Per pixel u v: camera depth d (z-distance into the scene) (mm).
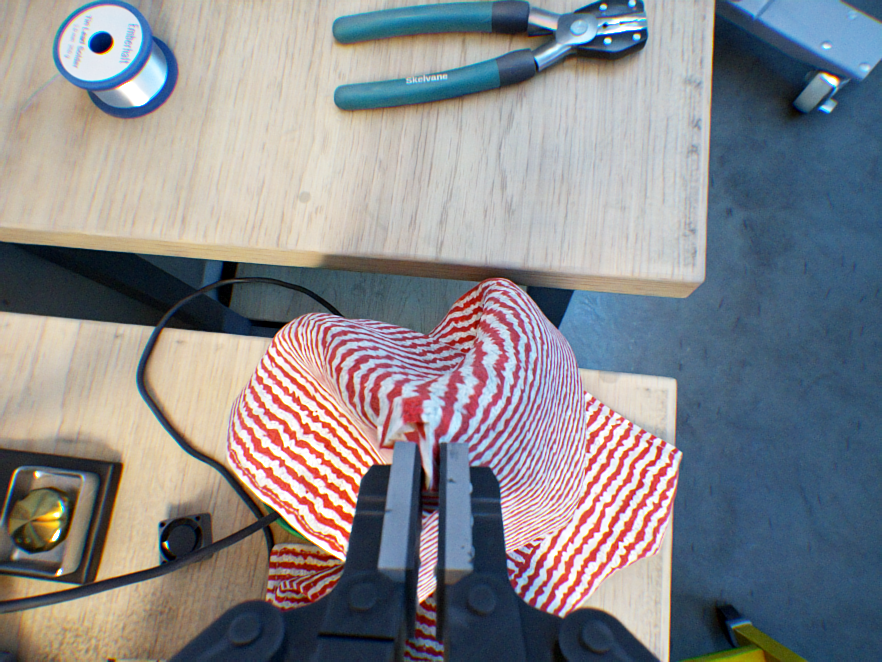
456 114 386
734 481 1159
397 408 141
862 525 1121
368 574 102
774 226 1263
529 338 226
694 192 358
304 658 94
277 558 376
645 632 353
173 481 401
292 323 291
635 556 340
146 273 771
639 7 372
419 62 397
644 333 1240
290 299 1071
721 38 1373
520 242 362
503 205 368
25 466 383
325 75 402
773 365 1200
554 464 274
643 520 346
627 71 380
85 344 430
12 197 404
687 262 349
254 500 393
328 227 377
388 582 101
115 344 428
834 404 1173
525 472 223
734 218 1276
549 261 357
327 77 401
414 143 384
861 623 1086
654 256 352
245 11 420
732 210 1280
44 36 432
